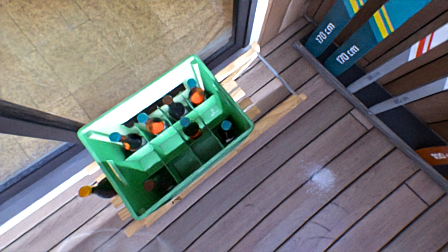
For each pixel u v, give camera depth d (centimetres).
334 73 114.1
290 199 104.5
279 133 111.9
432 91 84.1
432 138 109.7
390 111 112.6
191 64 69.0
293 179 106.3
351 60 101.9
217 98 79.6
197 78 78.6
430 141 109.4
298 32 123.2
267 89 116.2
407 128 110.8
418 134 110.2
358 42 94.1
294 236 101.3
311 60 116.0
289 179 106.3
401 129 110.7
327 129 111.6
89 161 108.9
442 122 104.7
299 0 105.0
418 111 109.9
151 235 101.9
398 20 78.5
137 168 79.7
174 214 103.5
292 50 120.9
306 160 108.2
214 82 65.9
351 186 105.6
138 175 76.0
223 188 105.7
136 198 63.4
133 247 101.1
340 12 92.4
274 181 106.2
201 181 103.6
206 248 100.5
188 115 79.2
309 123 112.1
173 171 77.7
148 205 63.1
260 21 99.0
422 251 100.4
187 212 103.6
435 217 103.1
